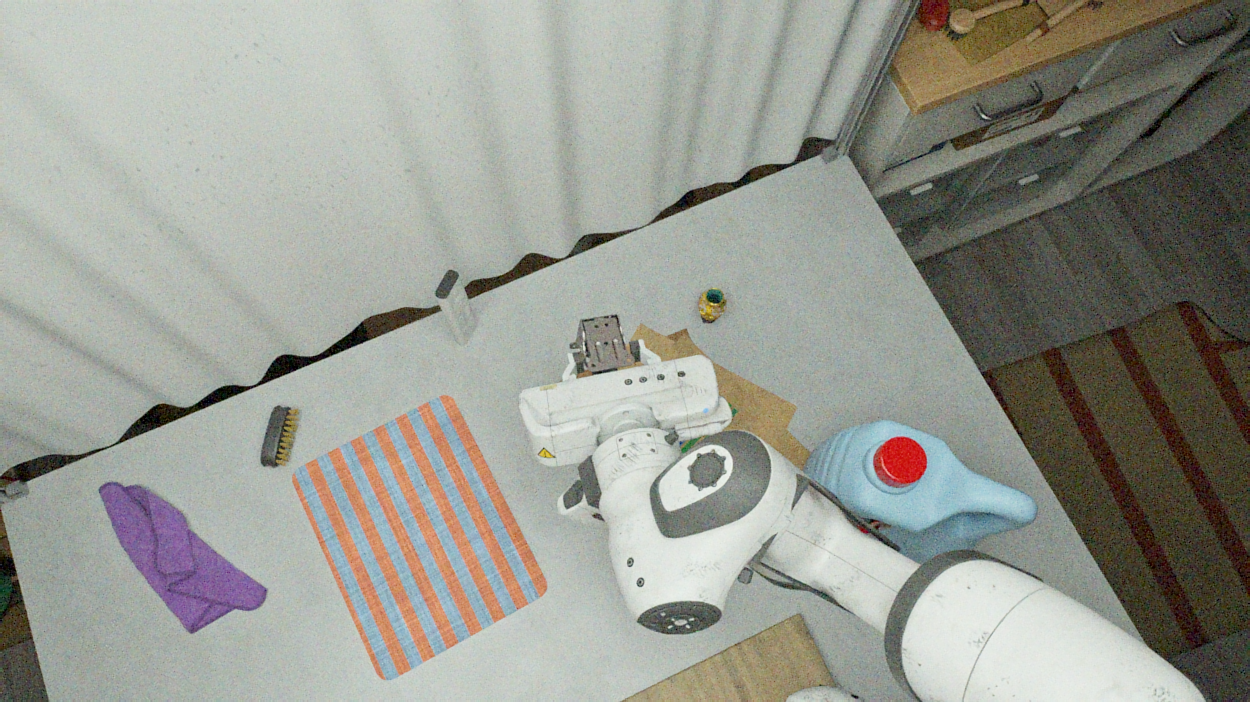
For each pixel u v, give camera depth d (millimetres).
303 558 1200
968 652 560
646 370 937
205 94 781
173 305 1017
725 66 1099
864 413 1275
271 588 1187
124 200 853
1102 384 2077
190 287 1028
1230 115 2057
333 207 1013
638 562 765
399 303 1299
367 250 1129
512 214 1210
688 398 908
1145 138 2175
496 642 1171
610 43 946
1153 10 1339
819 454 1094
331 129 877
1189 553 1959
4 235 819
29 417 1093
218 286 1052
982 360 2094
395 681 1154
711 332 1310
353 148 914
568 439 887
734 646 1157
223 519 1214
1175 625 1911
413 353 1292
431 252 1168
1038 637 543
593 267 1339
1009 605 565
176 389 1205
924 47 1312
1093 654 528
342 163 936
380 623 1174
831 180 1391
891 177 1658
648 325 1312
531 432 886
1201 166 2265
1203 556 1958
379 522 1215
